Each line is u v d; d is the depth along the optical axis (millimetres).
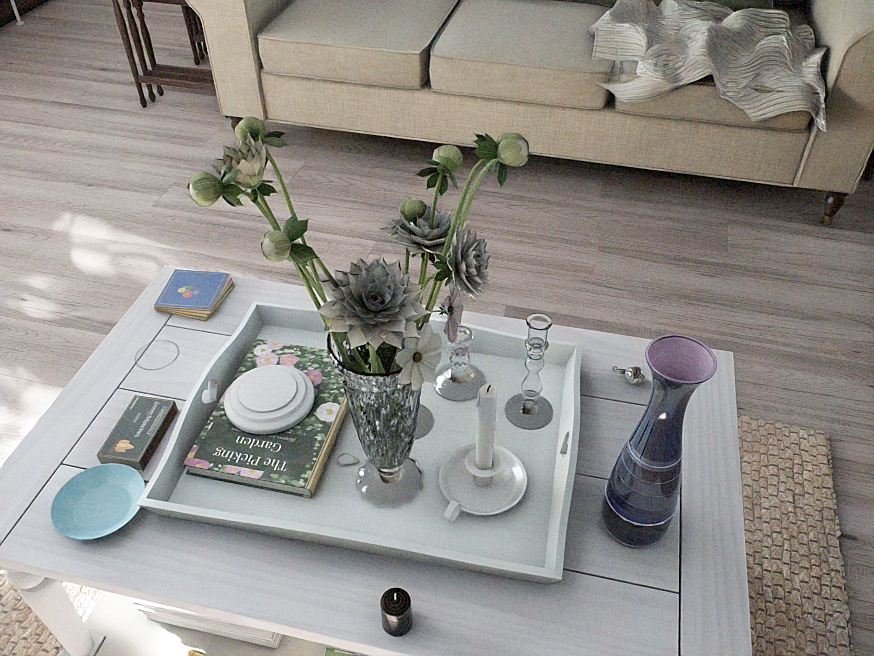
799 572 1475
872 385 1852
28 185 2549
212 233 2339
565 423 1080
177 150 2714
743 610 904
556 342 1186
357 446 1079
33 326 2031
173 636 1267
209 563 955
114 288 2146
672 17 2256
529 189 2509
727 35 2153
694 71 2099
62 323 2039
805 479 1635
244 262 2230
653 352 811
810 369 1893
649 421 844
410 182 2546
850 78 2002
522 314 2052
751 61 2105
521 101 2299
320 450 1046
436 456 1065
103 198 2487
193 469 1039
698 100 2138
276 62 2403
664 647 872
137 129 2831
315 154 2686
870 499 1611
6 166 2641
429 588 928
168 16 3659
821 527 1547
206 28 2393
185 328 1280
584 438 1098
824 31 2187
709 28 2140
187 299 1300
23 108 2962
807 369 1893
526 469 1048
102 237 2327
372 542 917
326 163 2641
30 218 2406
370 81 2366
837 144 2123
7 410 1812
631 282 2149
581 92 2210
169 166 2633
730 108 2130
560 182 2539
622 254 2246
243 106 2547
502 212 2411
